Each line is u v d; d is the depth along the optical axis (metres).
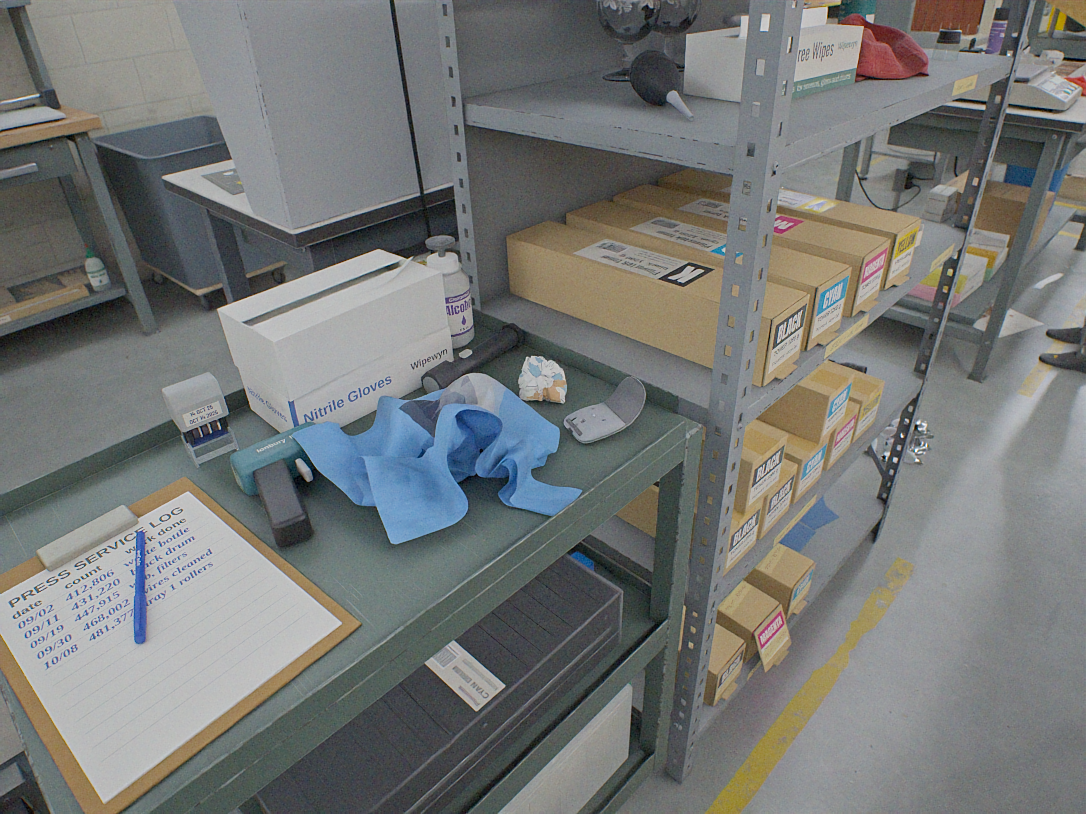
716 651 1.312
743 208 0.725
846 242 1.071
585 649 0.901
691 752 1.286
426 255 3.650
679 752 1.274
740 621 1.368
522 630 0.871
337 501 0.733
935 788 1.287
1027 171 3.075
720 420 0.870
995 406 2.322
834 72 0.956
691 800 1.295
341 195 1.227
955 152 2.271
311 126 1.142
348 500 0.734
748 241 0.738
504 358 0.971
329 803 0.698
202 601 0.617
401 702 0.792
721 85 0.910
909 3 2.092
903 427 1.665
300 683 0.550
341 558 0.664
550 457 0.782
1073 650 1.520
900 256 1.143
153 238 3.108
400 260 0.916
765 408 0.926
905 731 1.387
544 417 0.848
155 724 0.516
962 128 2.167
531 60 1.057
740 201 0.724
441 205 1.454
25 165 2.443
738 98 0.899
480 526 0.694
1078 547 1.776
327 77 1.130
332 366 0.796
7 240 3.039
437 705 0.788
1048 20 4.636
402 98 1.242
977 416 2.279
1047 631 1.566
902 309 2.568
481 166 1.064
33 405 2.564
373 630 0.592
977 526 1.859
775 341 0.892
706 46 0.903
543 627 0.872
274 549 0.677
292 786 0.713
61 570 0.653
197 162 2.829
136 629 0.575
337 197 1.223
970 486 1.994
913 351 2.646
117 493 0.756
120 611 0.609
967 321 2.445
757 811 1.272
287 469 0.726
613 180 1.298
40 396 2.616
